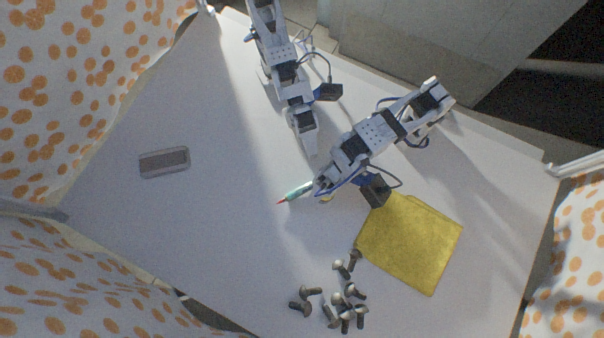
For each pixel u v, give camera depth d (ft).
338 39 5.607
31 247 1.893
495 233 2.348
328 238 2.332
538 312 2.097
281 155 2.494
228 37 2.766
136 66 2.586
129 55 2.466
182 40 2.755
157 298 1.960
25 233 2.014
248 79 2.663
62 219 2.311
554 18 3.415
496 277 2.270
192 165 2.469
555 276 2.186
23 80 1.808
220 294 2.230
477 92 4.889
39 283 1.459
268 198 2.406
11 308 1.118
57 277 1.598
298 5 5.854
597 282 1.852
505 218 2.377
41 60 1.857
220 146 2.510
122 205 2.387
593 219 2.042
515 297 2.236
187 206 2.387
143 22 2.378
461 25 3.993
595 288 1.836
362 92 2.638
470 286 2.253
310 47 2.756
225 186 2.428
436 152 2.507
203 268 2.274
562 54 5.616
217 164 2.472
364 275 2.268
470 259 2.300
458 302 2.225
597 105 5.367
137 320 1.616
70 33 1.979
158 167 2.421
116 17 2.182
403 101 1.719
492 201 2.409
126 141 2.516
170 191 2.416
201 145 2.511
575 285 1.980
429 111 1.711
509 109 5.341
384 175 2.457
